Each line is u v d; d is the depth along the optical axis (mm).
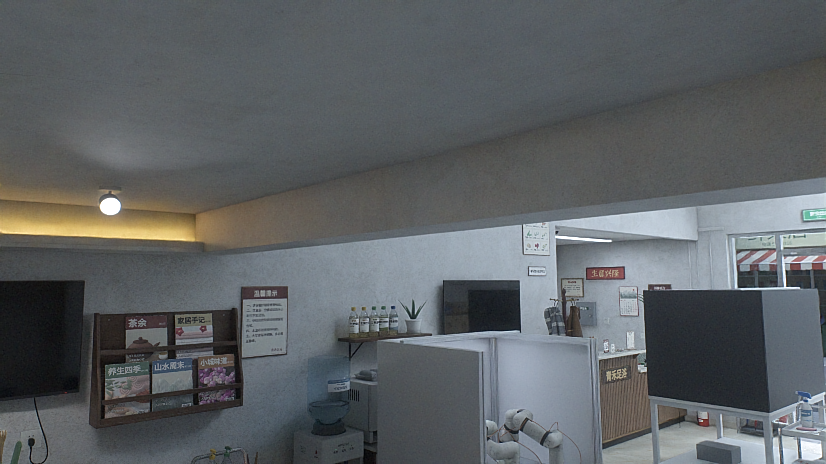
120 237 2998
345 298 4102
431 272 4669
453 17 897
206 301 3449
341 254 4108
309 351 3879
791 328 5149
